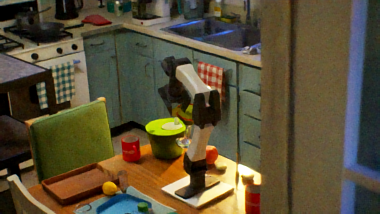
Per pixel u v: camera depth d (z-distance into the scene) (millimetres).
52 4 4874
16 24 4494
